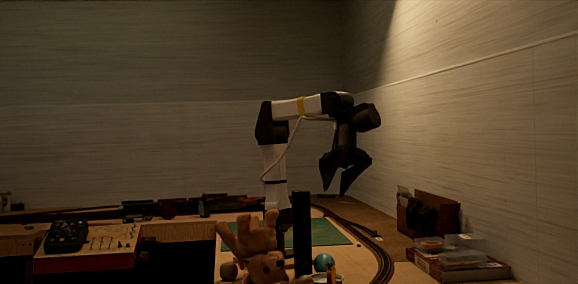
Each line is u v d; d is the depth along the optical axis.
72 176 3.070
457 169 1.675
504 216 1.404
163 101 3.150
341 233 2.019
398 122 2.218
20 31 3.044
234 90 3.201
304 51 3.252
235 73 3.201
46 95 3.067
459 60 1.683
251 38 3.210
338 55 3.278
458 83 1.646
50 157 3.053
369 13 2.663
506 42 1.405
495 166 1.441
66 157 3.064
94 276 3.114
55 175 3.058
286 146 1.546
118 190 3.103
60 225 2.259
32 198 3.044
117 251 2.184
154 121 3.123
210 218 2.493
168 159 3.136
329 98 1.433
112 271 3.126
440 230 1.660
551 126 1.190
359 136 2.855
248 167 3.196
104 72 3.105
